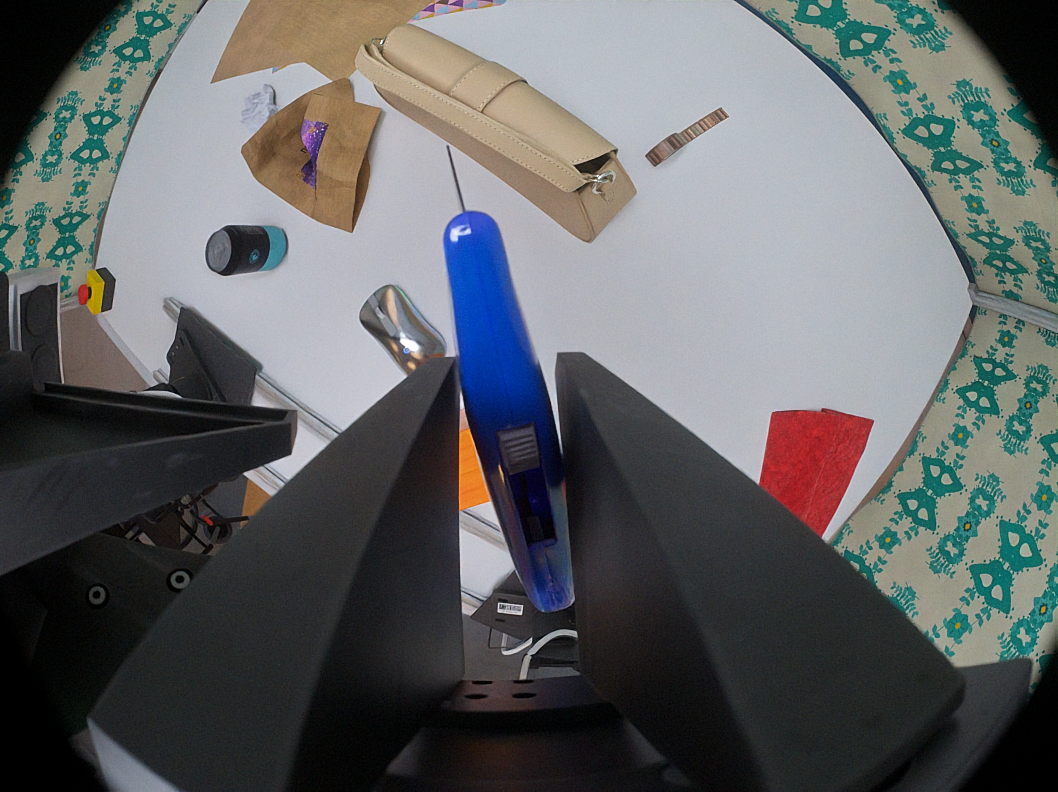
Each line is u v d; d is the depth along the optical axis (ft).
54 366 0.166
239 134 1.120
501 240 0.193
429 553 0.177
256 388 1.457
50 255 0.844
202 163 1.155
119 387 4.917
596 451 0.180
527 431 0.251
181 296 1.387
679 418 1.475
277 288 1.372
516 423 0.249
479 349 0.220
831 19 0.594
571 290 1.339
